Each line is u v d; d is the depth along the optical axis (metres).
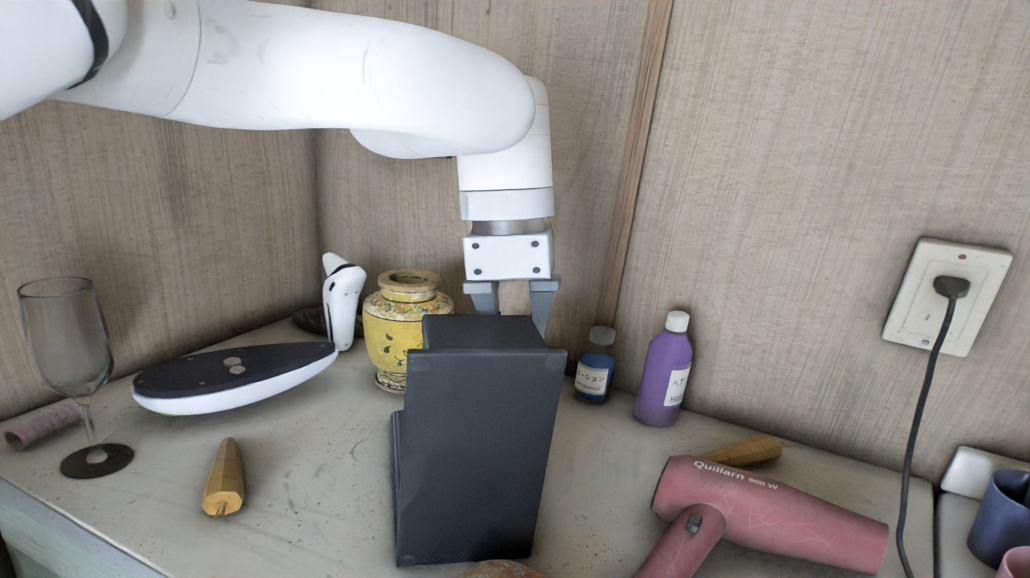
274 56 0.352
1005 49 0.542
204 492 0.569
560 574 0.532
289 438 0.687
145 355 0.810
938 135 0.585
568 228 0.794
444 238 0.888
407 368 0.444
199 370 0.707
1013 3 0.530
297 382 0.757
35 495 0.580
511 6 0.729
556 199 0.788
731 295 0.727
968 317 0.598
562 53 0.720
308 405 0.752
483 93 0.406
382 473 0.642
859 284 0.660
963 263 0.584
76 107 0.658
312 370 0.763
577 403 0.797
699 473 0.573
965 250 0.581
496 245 0.533
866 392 0.695
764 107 0.644
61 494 0.583
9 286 0.657
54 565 0.651
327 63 0.356
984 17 0.541
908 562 0.560
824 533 0.530
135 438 0.669
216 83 0.343
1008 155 0.566
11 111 0.246
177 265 0.809
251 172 0.859
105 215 0.716
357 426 0.717
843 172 0.631
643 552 0.562
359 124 0.376
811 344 0.705
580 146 0.749
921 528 0.617
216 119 0.367
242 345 0.885
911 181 0.607
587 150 0.747
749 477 0.571
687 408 0.804
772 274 0.698
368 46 0.362
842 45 0.595
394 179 0.893
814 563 0.564
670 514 0.573
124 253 0.747
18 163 0.630
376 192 0.916
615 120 0.719
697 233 0.721
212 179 0.813
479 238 0.533
